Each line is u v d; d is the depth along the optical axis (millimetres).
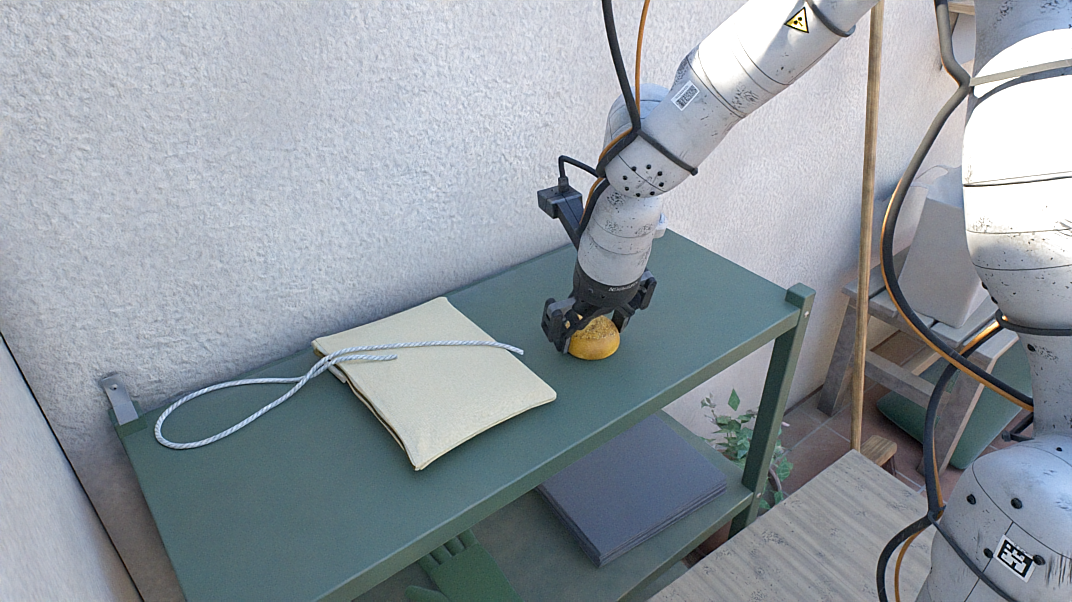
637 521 1076
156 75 645
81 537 618
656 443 1215
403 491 687
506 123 929
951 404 1723
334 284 869
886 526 801
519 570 1041
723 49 519
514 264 1057
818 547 776
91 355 719
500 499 698
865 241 1490
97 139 637
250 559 620
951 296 1635
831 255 1783
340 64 751
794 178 1487
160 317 747
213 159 710
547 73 936
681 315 944
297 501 675
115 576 735
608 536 1053
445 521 658
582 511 1091
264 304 819
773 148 1380
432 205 911
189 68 660
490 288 993
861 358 1603
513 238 1032
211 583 600
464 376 777
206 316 780
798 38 486
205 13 648
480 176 941
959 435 1769
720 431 1462
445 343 817
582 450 757
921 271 1659
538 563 1052
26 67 582
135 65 631
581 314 802
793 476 1852
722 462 1226
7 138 595
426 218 914
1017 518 444
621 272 714
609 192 662
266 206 768
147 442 736
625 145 565
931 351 1912
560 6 901
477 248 995
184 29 643
